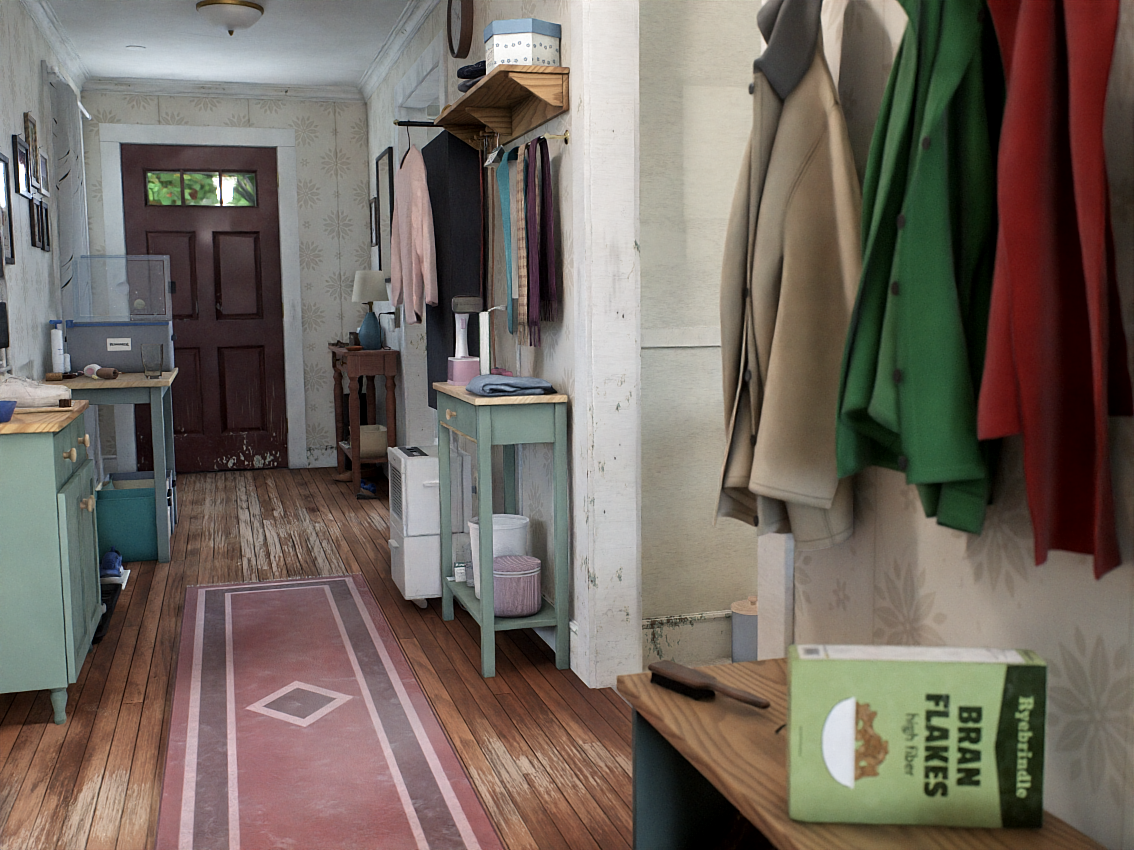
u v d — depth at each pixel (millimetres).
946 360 1387
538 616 3415
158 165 7176
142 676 3381
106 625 3820
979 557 1550
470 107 3755
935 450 1395
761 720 1721
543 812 2454
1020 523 1467
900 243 1389
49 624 2958
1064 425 1336
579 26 3065
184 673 3385
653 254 3318
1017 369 1282
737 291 1832
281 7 5388
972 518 1414
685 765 1947
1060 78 1259
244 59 6528
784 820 1392
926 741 1359
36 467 2912
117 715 3062
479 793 2552
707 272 3371
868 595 1825
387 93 6576
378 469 7101
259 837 2341
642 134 3273
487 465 3272
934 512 1540
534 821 2412
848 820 1379
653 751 1927
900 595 1738
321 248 7503
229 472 7437
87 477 3430
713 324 3392
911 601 1710
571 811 2457
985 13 1359
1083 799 1378
